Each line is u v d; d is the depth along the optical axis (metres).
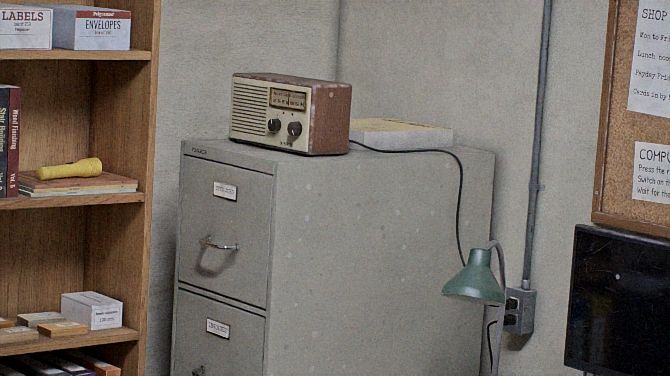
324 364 3.811
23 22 3.616
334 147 3.793
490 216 4.084
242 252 3.755
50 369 3.857
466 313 4.081
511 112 4.057
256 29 4.372
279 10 4.411
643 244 3.391
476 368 4.133
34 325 3.894
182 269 3.944
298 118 3.757
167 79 4.218
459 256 4.036
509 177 4.073
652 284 3.378
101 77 3.995
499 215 4.105
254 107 3.864
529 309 4.012
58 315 3.949
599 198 3.825
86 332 3.861
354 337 3.858
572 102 3.902
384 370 3.935
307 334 3.765
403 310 3.944
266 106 3.833
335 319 3.812
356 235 3.814
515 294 4.010
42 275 4.029
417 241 3.939
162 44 4.193
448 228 3.998
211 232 3.845
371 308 3.878
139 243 3.900
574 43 3.888
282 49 4.437
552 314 3.983
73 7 3.797
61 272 4.061
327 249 3.765
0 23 3.580
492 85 4.103
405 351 3.969
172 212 4.290
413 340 3.980
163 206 4.270
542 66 3.945
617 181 3.791
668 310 3.351
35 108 3.947
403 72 4.353
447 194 3.979
